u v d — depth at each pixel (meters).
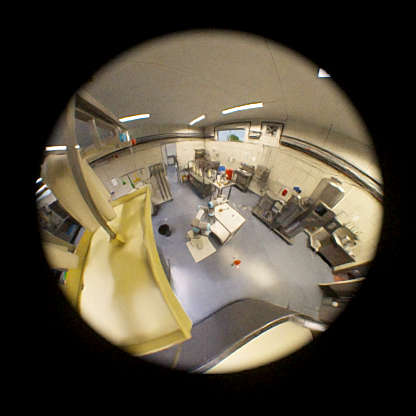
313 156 0.752
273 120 1.169
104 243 0.174
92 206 0.084
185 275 0.979
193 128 3.490
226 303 0.579
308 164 0.986
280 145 1.457
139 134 2.012
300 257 0.920
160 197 2.213
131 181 1.335
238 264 1.118
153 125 2.152
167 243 1.449
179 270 1.038
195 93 0.719
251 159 2.676
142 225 0.354
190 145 4.159
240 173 2.981
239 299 0.613
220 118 2.258
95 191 0.131
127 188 1.330
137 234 0.302
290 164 1.491
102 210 0.178
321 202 0.536
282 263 0.987
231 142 3.064
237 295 0.681
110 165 0.756
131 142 0.260
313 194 0.785
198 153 4.689
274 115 0.957
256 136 1.953
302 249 1.066
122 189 1.232
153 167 1.571
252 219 2.132
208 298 0.664
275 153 1.765
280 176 1.958
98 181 0.157
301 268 0.692
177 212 2.219
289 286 0.515
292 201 1.100
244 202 2.760
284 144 1.330
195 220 0.645
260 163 2.429
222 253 1.390
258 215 2.083
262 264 1.099
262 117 1.337
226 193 3.156
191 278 0.948
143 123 1.578
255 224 1.984
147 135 2.314
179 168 3.015
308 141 0.705
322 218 0.527
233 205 2.601
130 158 1.044
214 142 3.892
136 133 1.878
